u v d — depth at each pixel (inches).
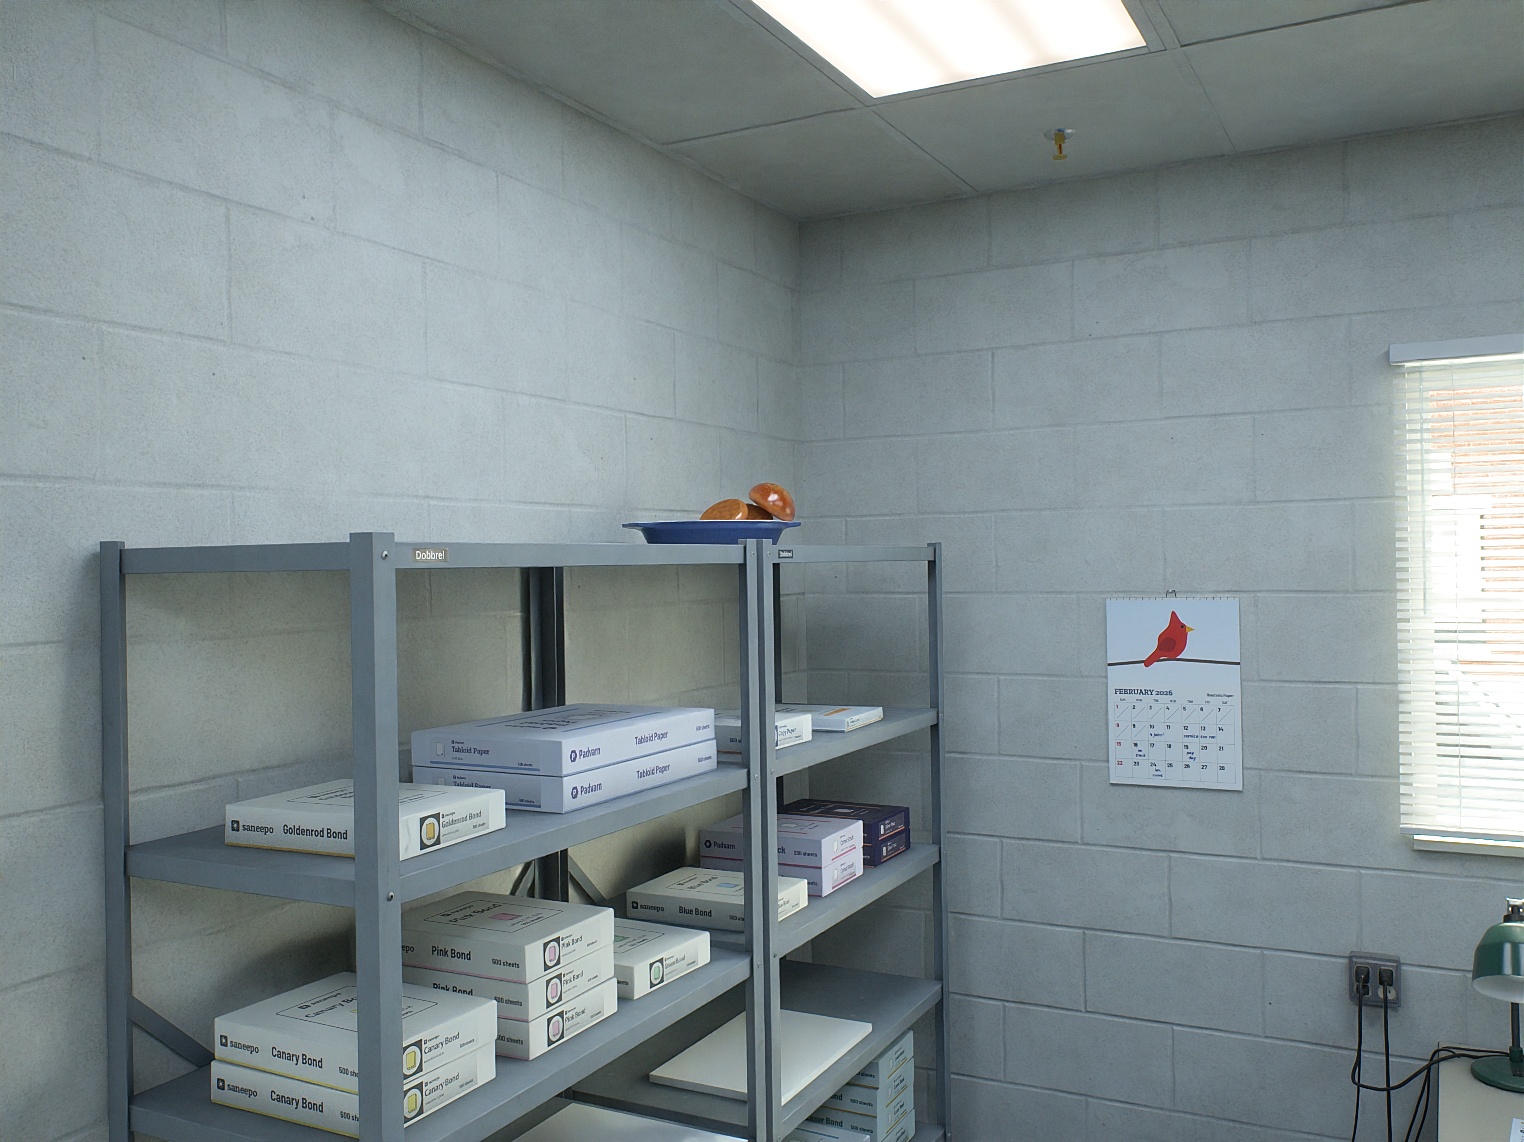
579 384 103.13
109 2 67.08
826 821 110.48
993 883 129.62
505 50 91.95
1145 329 122.53
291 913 76.67
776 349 133.82
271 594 75.74
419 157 87.33
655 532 101.13
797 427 137.89
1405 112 108.00
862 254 135.68
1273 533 117.47
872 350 135.23
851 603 136.49
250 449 74.57
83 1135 64.82
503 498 94.57
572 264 102.56
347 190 81.52
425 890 60.14
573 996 73.95
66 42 64.94
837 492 137.14
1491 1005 109.81
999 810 129.30
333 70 80.64
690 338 118.51
